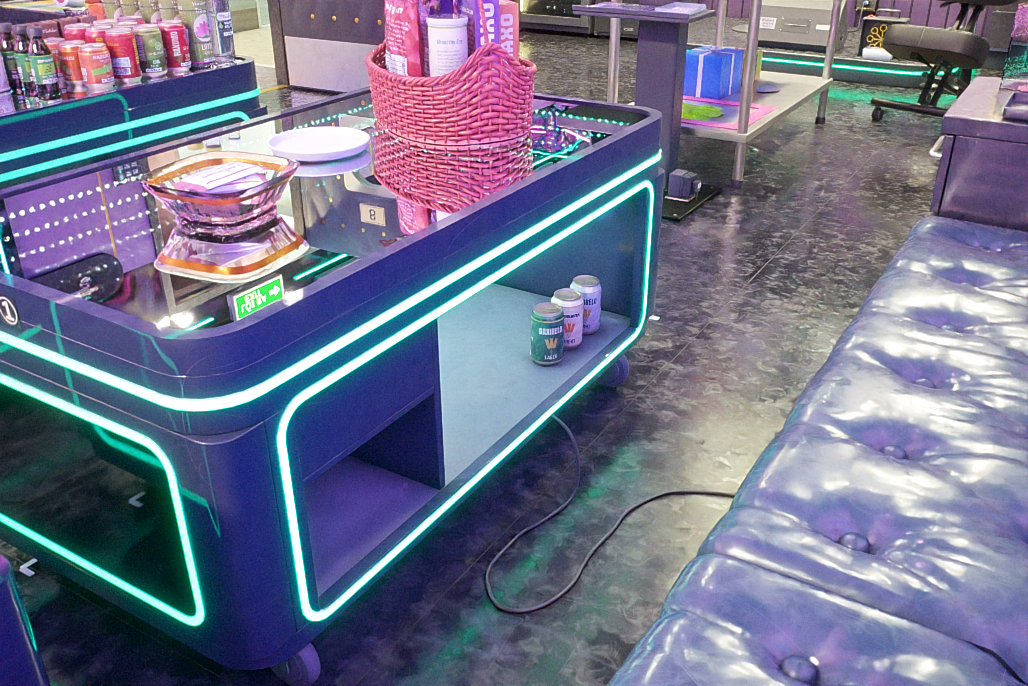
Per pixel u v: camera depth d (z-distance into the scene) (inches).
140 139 83.00
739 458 71.78
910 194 129.91
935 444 43.92
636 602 57.70
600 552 61.94
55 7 124.04
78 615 56.69
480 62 61.93
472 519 65.10
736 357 86.60
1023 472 41.07
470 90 62.63
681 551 62.01
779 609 33.74
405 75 66.21
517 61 66.10
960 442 43.67
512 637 55.09
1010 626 33.22
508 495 67.59
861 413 45.85
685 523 64.66
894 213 122.74
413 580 59.51
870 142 154.62
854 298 98.46
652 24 121.22
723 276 103.79
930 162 144.10
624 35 245.09
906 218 120.98
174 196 48.21
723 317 94.32
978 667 31.38
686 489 67.81
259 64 216.81
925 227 69.87
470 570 60.36
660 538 63.22
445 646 54.45
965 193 70.49
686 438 74.31
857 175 137.96
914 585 34.70
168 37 86.17
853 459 42.08
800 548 36.64
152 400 39.67
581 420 76.76
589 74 205.80
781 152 149.14
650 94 125.26
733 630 33.15
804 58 201.16
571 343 73.55
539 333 70.26
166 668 52.93
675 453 72.41
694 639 32.45
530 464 71.10
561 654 53.89
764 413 77.70
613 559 61.31
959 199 70.89
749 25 122.44
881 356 51.55
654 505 66.50
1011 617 33.44
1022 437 44.11
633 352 87.52
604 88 192.65
